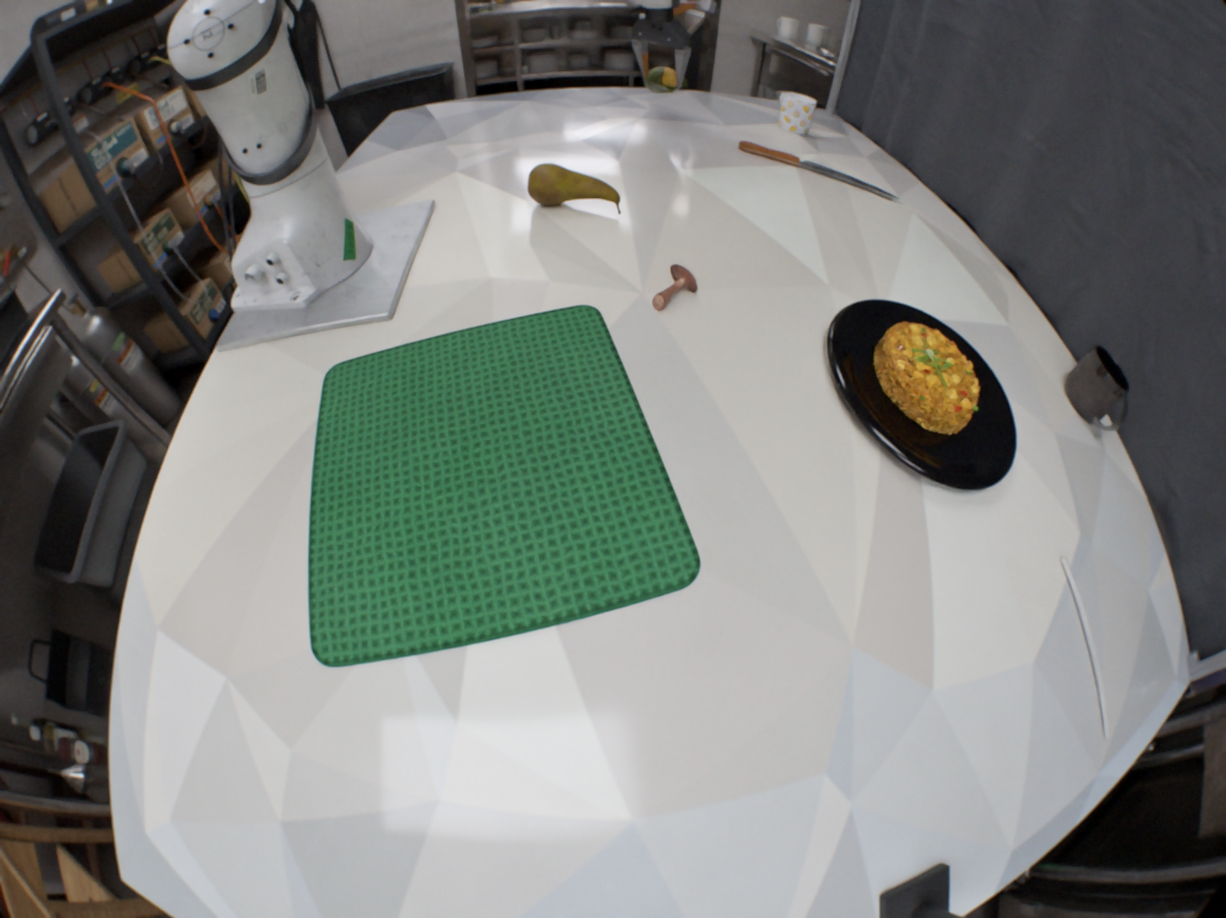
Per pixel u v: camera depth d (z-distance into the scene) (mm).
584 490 332
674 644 273
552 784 223
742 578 297
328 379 394
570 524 317
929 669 249
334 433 359
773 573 298
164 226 1013
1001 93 442
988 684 234
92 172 576
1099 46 176
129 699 205
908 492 331
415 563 298
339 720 235
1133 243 282
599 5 2557
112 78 586
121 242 802
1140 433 323
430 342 417
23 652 456
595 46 3212
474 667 263
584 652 270
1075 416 383
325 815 195
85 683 552
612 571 298
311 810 195
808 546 308
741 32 1437
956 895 140
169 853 136
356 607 278
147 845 131
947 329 422
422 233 533
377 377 394
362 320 434
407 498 326
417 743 232
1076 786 158
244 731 218
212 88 210
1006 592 274
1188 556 218
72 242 756
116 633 668
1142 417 319
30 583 573
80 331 827
